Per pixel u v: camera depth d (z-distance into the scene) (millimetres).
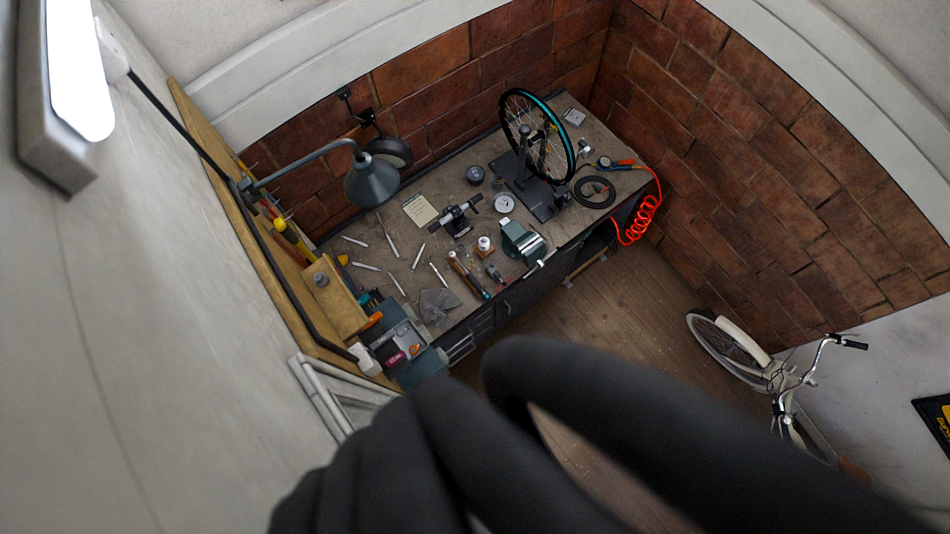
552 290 2638
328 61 1164
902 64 994
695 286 2712
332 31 1102
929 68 923
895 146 1113
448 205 1865
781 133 1511
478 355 2638
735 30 1400
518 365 208
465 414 169
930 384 1415
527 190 1933
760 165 1708
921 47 909
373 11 1132
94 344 202
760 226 1918
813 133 1383
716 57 1558
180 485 201
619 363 155
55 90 223
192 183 617
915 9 857
